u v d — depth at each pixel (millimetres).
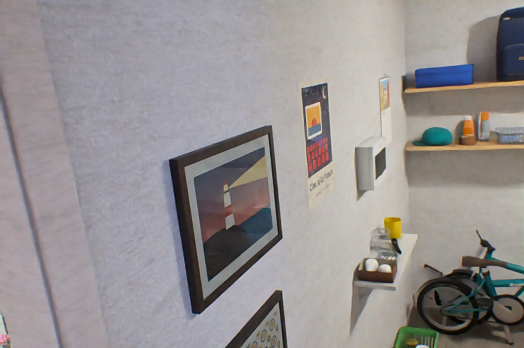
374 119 2350
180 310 896
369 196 2282
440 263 3416
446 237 3345
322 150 1631
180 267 894
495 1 2830
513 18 2656
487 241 3141
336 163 1785
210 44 975
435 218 3343
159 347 842
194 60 924
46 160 606
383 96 2507
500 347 3021
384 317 2655
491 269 3269
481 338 3134
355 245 2058
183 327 906
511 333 3154
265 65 1212
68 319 642
